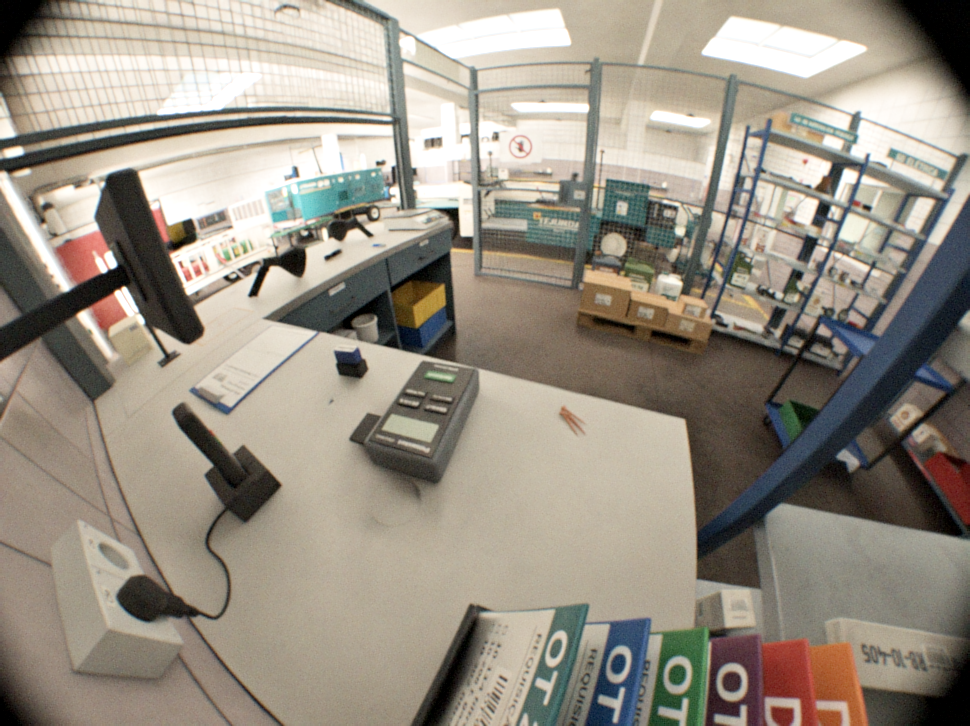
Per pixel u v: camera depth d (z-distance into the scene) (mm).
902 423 983
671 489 346
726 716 57
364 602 258
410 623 244
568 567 286
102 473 301
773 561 228
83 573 98
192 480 362
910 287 1125
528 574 284
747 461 1292
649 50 2081
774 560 228
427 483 382
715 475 1264
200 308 1005
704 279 3679
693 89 3351
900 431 992
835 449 180
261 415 485
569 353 2172
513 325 2513
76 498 184
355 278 1208
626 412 466
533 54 3229
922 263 982
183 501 329
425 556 304
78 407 381
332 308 1131
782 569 217
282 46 1985
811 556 214
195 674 136
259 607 236
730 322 2338
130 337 662
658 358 2098
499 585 276
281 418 479
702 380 1872
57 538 116
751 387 1776
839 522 232
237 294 1069
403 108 1471
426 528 332
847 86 1304
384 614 250
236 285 1187
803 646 59
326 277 1076
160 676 103
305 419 477
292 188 4905
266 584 259
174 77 1724
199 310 987
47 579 80
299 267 1041
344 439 443
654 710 71
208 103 3113
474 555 305
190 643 171
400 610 254
